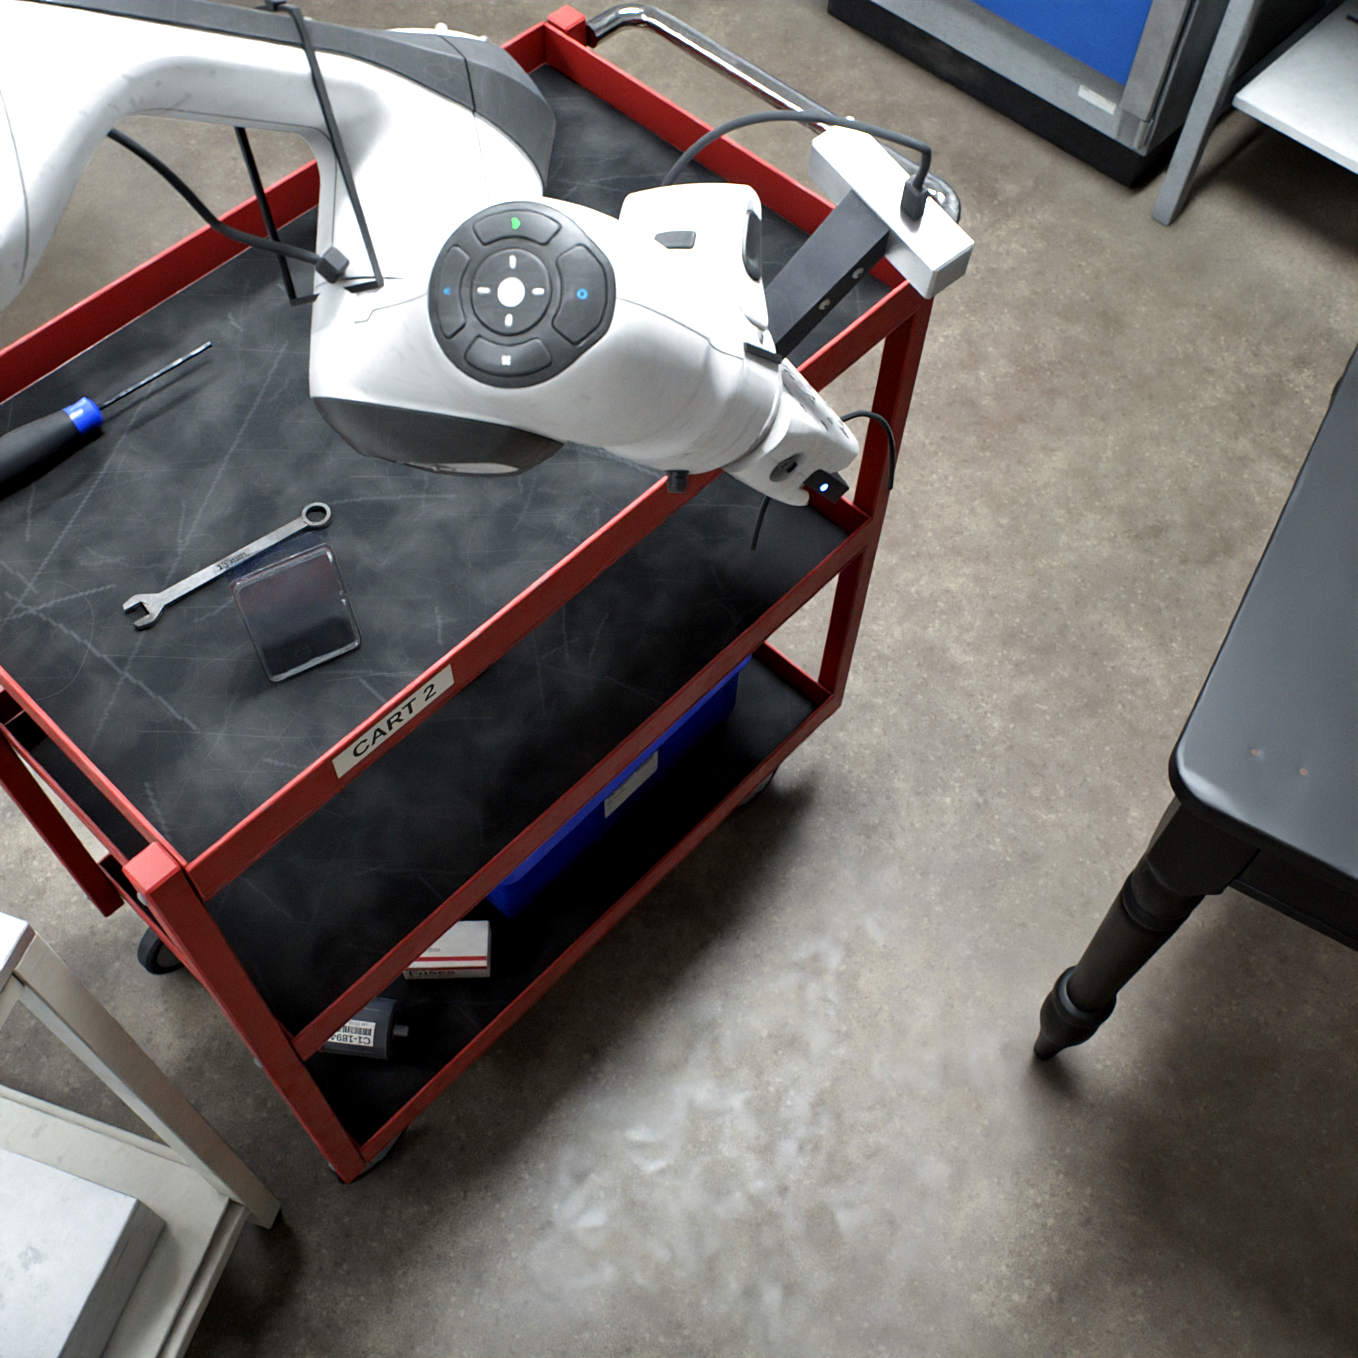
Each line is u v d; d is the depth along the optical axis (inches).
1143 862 51.21
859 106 102.35
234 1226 57.86
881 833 73.34
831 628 64.27
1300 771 42.57
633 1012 68.23
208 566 41.21
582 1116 65.68
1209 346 91.30
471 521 42.27
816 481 30.89
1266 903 47.50
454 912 48.84
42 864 71.27
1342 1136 66.06
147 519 42.00
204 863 35.05
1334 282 94.58
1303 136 89.09
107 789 36.05
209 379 44.81
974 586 81.32
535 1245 62.78
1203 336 91.73
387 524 42.13
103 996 67.94
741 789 65.53
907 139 25.20
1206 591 81.56
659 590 56.58
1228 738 43.06
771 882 71.81
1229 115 102.99
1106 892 71.99
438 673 38.04
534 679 54.36
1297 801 42.05
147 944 65.68
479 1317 61.23
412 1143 64.87
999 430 87.25
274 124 23.48
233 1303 61.24
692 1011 68.33
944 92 103.40
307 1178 63.96
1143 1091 66.91
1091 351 90.80
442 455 24.26
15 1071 66.02
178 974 68.59
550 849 59.89
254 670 39.49
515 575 41.33
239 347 45.52
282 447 43.50
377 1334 60.78
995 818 73.93
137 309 45.85
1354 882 40.98
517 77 24.21
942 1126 65.86
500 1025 60.02
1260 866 46.24
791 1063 67.18
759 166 48.44
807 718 67.08
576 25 51.61
